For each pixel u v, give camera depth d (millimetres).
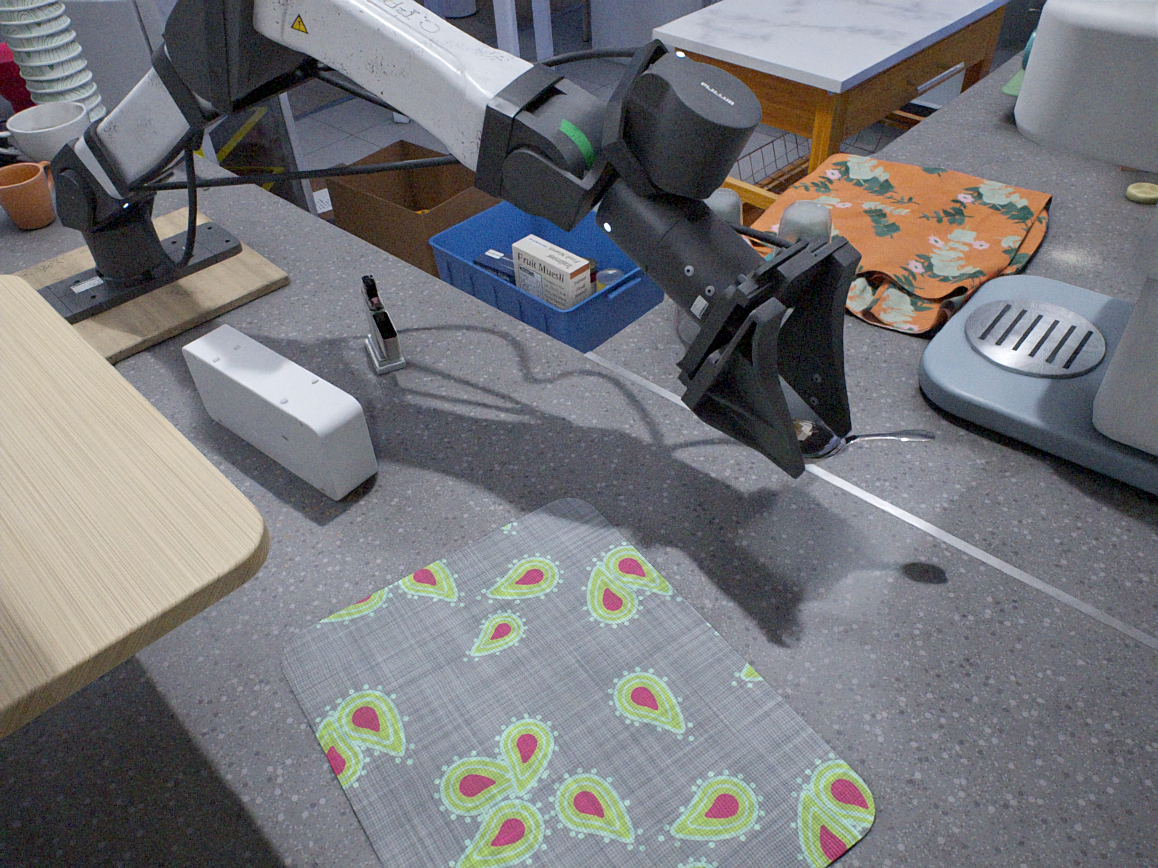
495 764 516
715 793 498
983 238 892
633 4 3586
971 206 921
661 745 520
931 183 954
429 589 612
